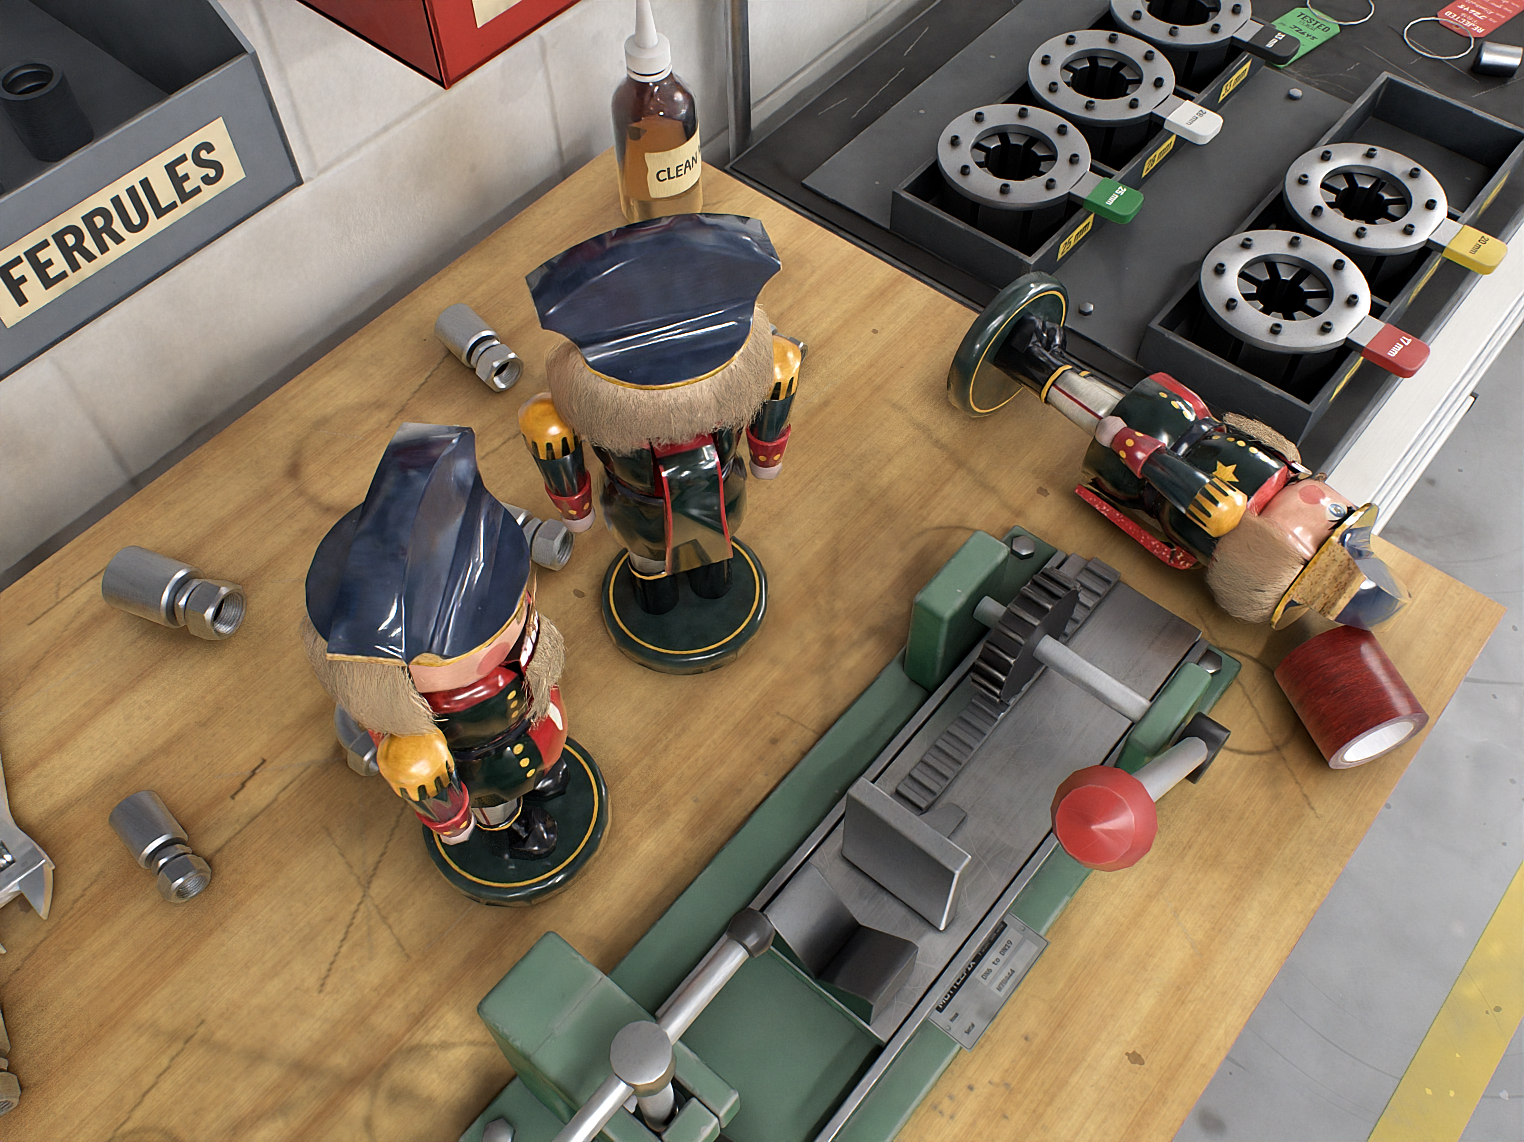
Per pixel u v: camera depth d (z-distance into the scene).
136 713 0.768
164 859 0.696
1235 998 0.670
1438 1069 1.512
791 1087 0.638
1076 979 0.677
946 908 0.641
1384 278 1.039
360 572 0.481
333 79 0.843
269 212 0.859
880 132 1.190
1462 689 1.783
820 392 0.897
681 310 0.588
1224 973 0.677
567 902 0.702
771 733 0.756
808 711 0.763
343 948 0.690
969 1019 0.654
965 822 0.699
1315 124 1.188
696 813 0.729
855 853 0.673
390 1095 0.650
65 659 0.789
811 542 0.829
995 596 0.741
